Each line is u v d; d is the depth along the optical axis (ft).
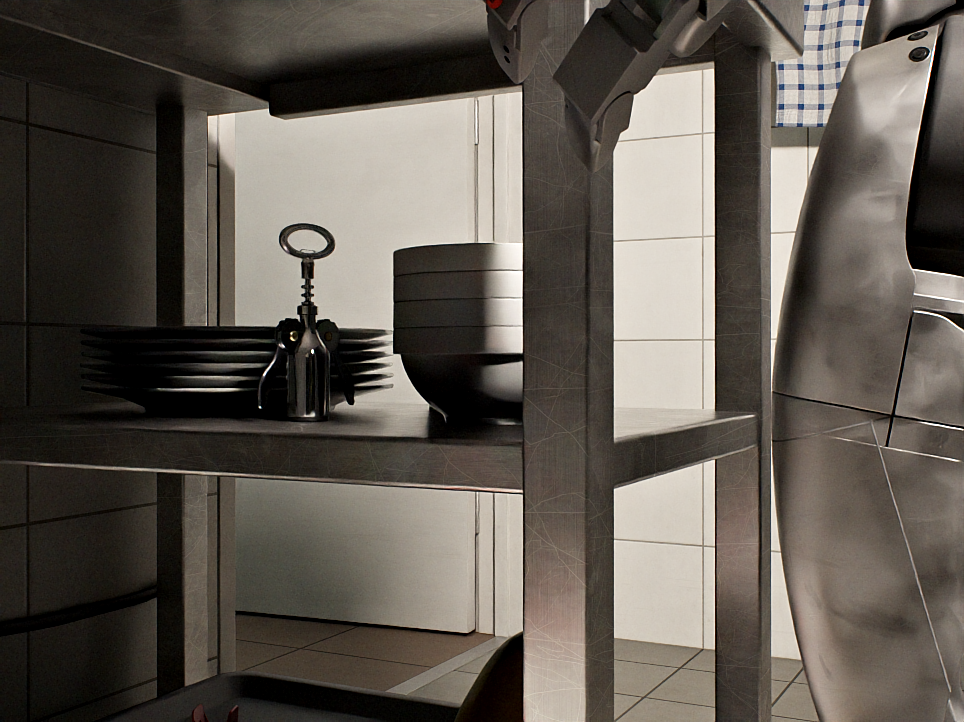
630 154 7.428
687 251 7.254
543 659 2.011
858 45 6.534
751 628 3.108
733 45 3.130
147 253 4.202
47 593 3.786
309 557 7.972
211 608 4.516
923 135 1.558
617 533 7.471
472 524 7.592
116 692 4.062
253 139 8.145
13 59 3.411
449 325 2.417
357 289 7.827
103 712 4.007
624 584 7.449
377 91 3.775
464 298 2.409
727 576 3.138
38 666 3.753
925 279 1.549
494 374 2.427
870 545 1.563
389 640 7.440
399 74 3.735
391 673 6.662
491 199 7.600
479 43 3.457
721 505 3.146
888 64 1.561
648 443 2.275
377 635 7.575
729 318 3.135
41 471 3.765
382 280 7.754
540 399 2.014
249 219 8.158
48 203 3.792
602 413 2.029
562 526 1.995
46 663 3.782
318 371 2.662
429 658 6.993
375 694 3.658
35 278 3.744
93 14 3.160
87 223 3.944
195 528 4.086
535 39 1.571
